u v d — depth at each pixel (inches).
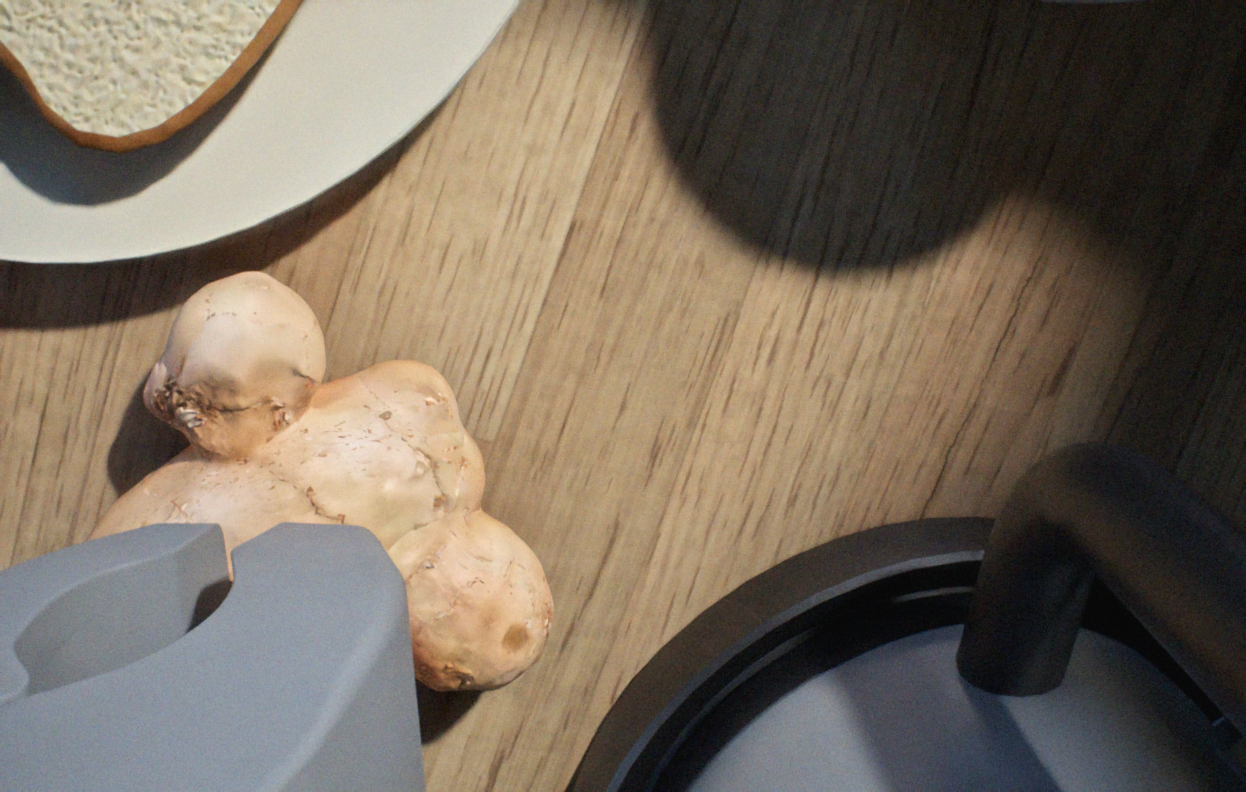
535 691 13.50
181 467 11.17
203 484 10.95
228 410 10.73
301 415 11.04
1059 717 11.20
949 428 13.40
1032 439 13.59
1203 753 11.20
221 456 10.90
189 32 9.93
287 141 10.89
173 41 9.93
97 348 11.79
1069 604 10.97
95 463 12.09
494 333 12.36
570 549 13.11
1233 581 8.17
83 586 8.03
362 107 10.89
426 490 11.30
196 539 9.23
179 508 10.96
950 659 12.02
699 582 13.44
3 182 10.60
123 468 12.15
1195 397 13.79
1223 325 13.60
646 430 12.87
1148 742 11.01
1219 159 13.03
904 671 12.02
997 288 13.04
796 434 13.14
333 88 10.85
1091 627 12.98
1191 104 12.80
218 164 10.86
